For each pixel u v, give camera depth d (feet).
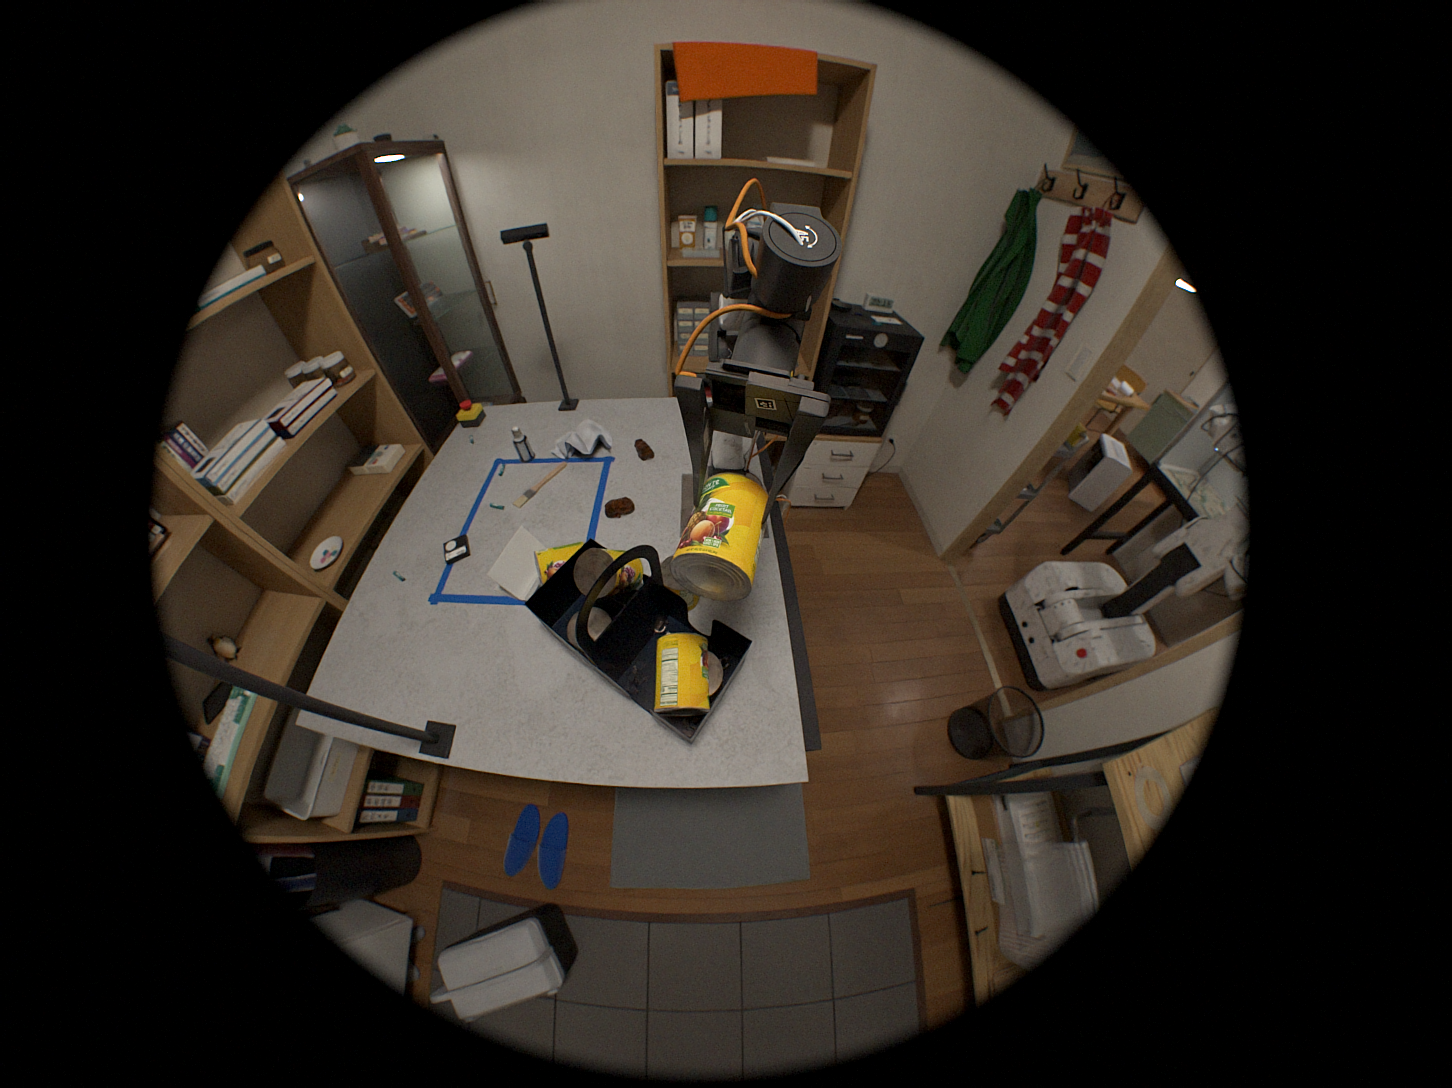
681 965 2.415
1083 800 2.413
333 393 2.257
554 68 2.196
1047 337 3.120
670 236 3.599
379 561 2.393
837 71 1.942
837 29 1.894
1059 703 3.010
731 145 2.918
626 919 2.694
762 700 1.879
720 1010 2.126
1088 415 9.677
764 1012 2.090
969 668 4.386
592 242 3.765
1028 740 3.097
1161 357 7.296
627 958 2.439
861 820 3.306
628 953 2.473
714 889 2.915
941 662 4.471
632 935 2.593
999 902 2.079
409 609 2.151
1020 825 2.429
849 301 4.346
